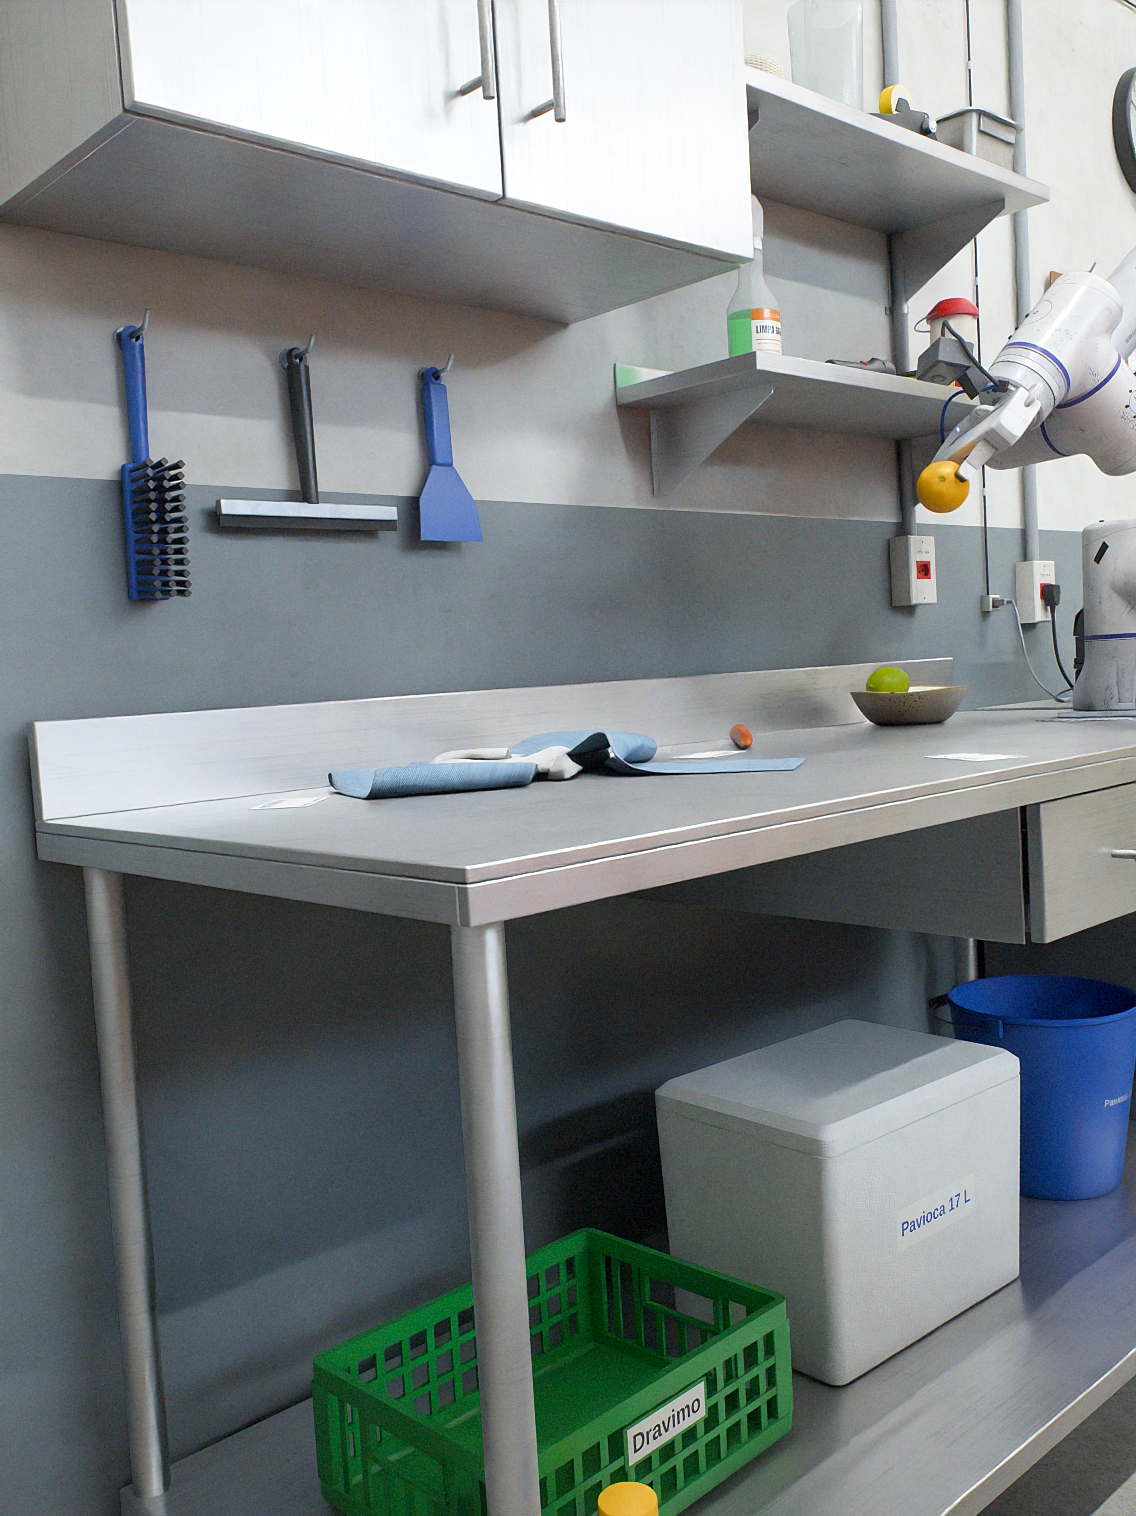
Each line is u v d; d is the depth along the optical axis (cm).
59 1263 141.3
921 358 173.3
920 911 148.5
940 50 252.3
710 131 159.2
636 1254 156.6
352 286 164.8
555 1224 189.0
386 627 168.6
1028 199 226.5
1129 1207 195.7
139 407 144.2
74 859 130.6
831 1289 150.8
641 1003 200.3
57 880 140.7
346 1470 132.8
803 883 159.9
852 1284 152.2
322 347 162.0
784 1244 155.0
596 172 146.7
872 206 225.1
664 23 153.7
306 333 160.5
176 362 149.3
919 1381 152.6
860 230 235.9
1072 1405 146.6
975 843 142.8
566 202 143.7
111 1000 135.9
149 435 147.2
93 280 142.9
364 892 94.6
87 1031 143.1
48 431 139.7
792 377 182.9
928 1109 160.7
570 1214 190.9
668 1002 204.3
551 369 187.0
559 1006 189.1
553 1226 188.7
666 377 188.0
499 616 181.0
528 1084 185.3
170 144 119.3
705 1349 132.7
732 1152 159.6
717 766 151.1
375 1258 168.4
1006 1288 173.3
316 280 161.3
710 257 162.4
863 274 236.6
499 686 181.1
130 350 143.3
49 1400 140.8
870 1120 153.8
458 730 171.5
